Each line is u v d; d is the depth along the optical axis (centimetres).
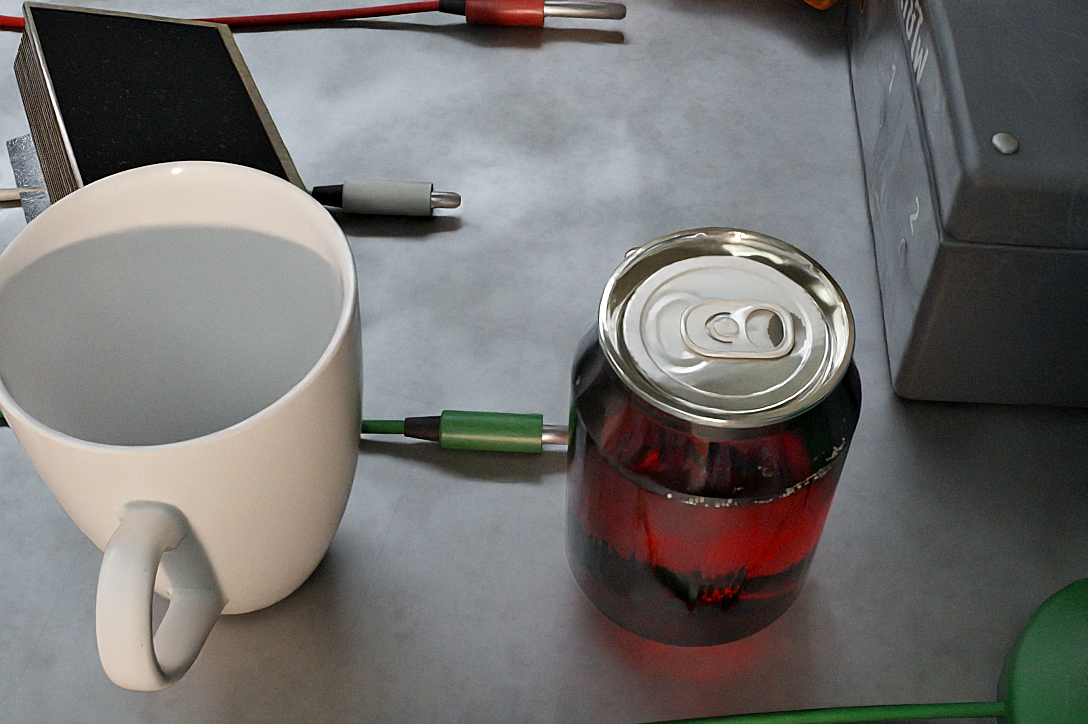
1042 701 34.2
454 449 40.5
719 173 47.5
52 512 38.9
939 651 36.7
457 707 35.6
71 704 35.3
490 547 38.5
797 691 35.9
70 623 36.7
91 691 35.5
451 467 40.1
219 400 38.1
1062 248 35.9
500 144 48.2
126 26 45.5
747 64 51.1
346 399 31.1
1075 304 37.7
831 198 46.9
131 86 43.2
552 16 51.7
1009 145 34.7
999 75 36.6
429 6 51.7
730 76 50.6
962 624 37.2
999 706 34.8
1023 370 40.0
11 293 31.2
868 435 41.0
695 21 52.6
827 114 49.5
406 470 40.0
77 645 36.3
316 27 52.1
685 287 31.5
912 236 39.7
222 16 52.5
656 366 30.1
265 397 37.9
